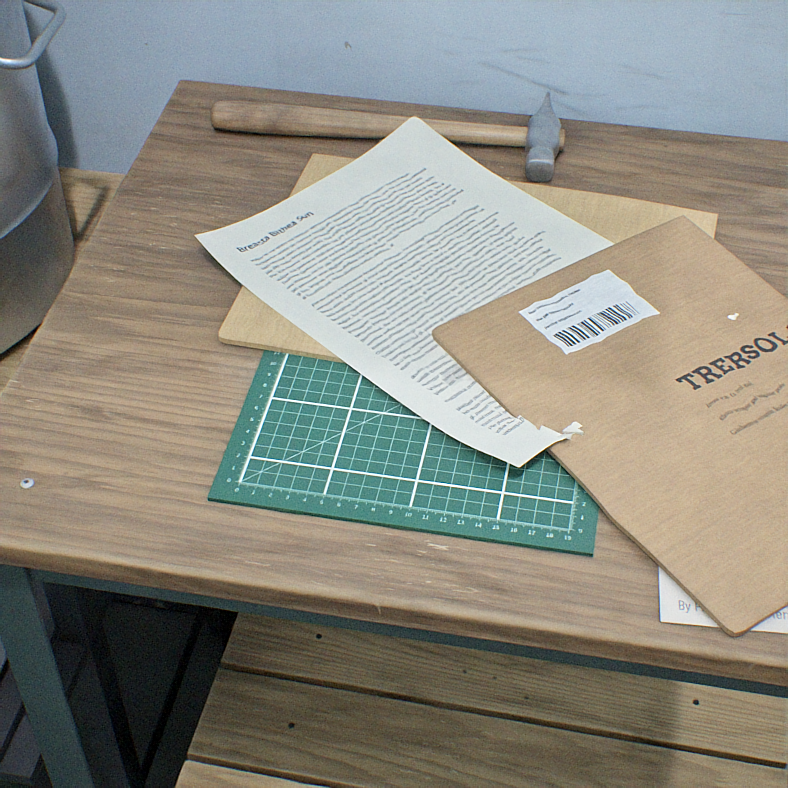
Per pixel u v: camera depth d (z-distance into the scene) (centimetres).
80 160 122.9
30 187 98.5
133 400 86.0
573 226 96.9
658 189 101.1
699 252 94.6
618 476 80.0
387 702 122.6
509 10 104.8
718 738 119.8
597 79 107.4
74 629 115.2
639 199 100.3
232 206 100.0
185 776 117.5
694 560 76.0
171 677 161.4
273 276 93.3
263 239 96.1
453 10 105.7
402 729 120.6
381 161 102.4
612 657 74.3
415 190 100.0
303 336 89.0
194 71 114.0
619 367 86.2
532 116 104.6
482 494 79.9
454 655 126.0
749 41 102.8
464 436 82.1
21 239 99.1
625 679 124.1
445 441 82.9
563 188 100.1
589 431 82.3
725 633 73.3
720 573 75.4
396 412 84.7
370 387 86.2
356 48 109.6
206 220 98.9
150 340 89.9
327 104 109.4
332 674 124.7
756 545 76.7
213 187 101.7
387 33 108.1
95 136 120.7
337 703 122.5
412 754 118.9
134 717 157.7
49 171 101.4
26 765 108.5
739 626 73.0
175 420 84.8
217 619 163.0
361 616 76.1
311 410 84.9
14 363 103.1
